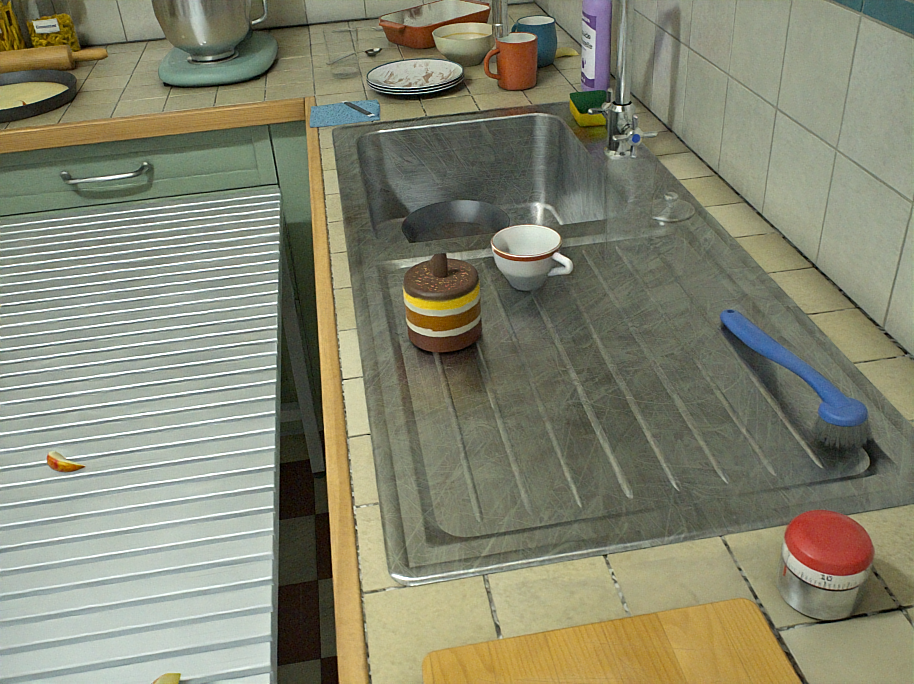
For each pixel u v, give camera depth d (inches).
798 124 43.43
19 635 35.35
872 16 36.39
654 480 31.91
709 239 46.47
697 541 29.17
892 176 36.52
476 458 33.46
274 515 40.32
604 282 43.66
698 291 42.65
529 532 29.80
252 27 89.40
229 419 46.45
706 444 33.21
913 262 35.92
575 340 39.73
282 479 86.21
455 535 30.22
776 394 35.66
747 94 48.20
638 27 63.33
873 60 36.72
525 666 24.55
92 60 81.03
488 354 39.20
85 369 51.04
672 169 54.59
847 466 31.95
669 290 42.88
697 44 53.75
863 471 31.68
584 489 31.73
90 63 82.72
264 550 38.43
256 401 47.84
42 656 34.43
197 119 69.43
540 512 30.90
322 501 83.32
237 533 39.39
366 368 38.28
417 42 79.57
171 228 66.23
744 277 43.00
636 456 33.04
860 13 37.25
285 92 71.94
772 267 43.88
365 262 46.52
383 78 71.12
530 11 89.62
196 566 38.04
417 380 37.87
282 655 69.13
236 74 73.83
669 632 25.22
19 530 40.32
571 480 32.00
